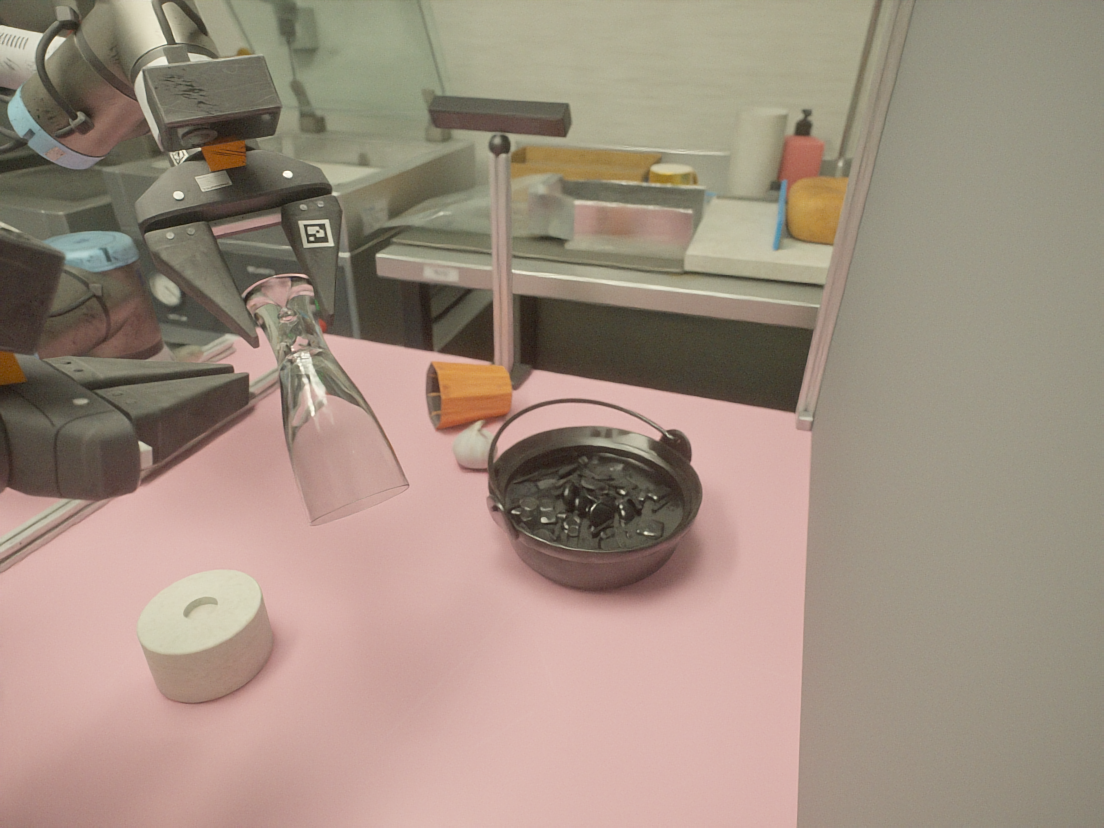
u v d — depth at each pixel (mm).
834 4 1398
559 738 498
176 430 355
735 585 632
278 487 754
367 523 703
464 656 560
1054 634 154
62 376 339
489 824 446
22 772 477
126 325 751
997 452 208
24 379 317
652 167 1322
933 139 414
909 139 512
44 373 338
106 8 481
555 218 1170
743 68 1495
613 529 628
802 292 1013
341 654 561
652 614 601
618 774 476
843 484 508
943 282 317
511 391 860
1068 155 199
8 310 284
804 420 861
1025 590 172
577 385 966
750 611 605
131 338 759
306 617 594
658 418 890
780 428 872
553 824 447
